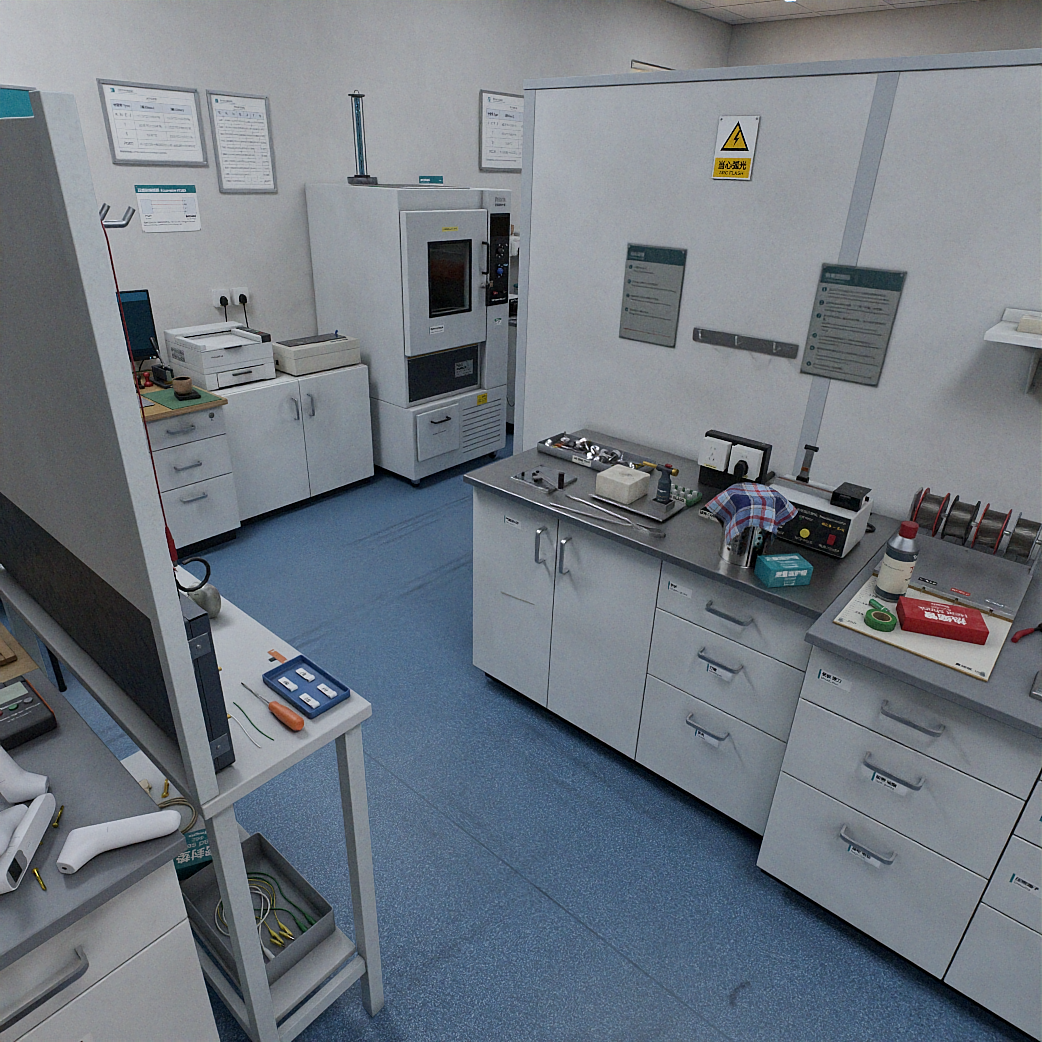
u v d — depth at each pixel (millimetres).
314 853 1992
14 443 1113
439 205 3752
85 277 723
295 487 3863
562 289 2588
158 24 3241
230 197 3720
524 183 2550
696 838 2076
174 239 3576
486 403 4446
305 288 4208
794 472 2230
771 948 1787
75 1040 1004
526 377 2832
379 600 3156
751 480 2149
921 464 1985
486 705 2561
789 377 2150
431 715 2506
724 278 2185
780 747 1846
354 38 3962
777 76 1914
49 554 1290
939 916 1588
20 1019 886
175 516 3272
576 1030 1603
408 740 2394
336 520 3847
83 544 1038
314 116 3927
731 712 1914
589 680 2239
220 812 1089
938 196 1768
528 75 5007
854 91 1815
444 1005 1642
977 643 1512
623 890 1918
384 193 3591
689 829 2104
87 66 3091
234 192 3727
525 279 2681
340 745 1275
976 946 1552
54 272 780
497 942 1779
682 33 6187
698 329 2286
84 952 970
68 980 921
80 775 1088
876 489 2086
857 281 1943
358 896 1442
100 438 850
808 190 1956
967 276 1781
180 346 3459
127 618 1096
